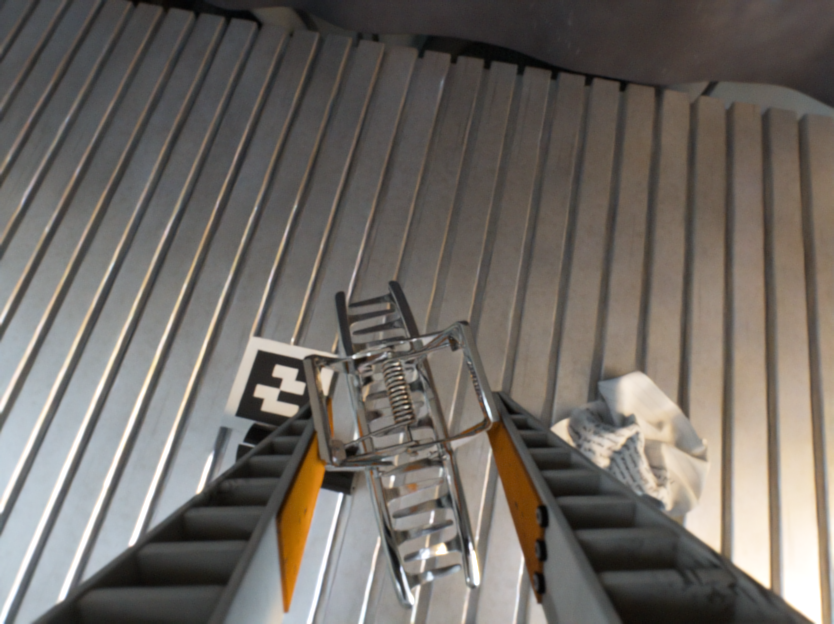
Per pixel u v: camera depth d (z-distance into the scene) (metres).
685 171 0.501
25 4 0.570
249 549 0.081
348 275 0.461
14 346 0.437
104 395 0.432
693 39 0.483
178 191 0.489
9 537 0.387
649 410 0.418
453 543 0.153
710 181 0.497
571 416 0.415
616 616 0.066
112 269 0.466
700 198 0.490
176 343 0.439
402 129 0.530
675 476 0.387
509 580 0.379
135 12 0.566
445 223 0.480
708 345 0.441
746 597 0.072
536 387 0.428
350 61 0.560
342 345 0.172
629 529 0.085
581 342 0.441
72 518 0.391
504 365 0.435
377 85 0.549
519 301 0.466
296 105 0.533
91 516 0.392
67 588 0.377
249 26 0.561
